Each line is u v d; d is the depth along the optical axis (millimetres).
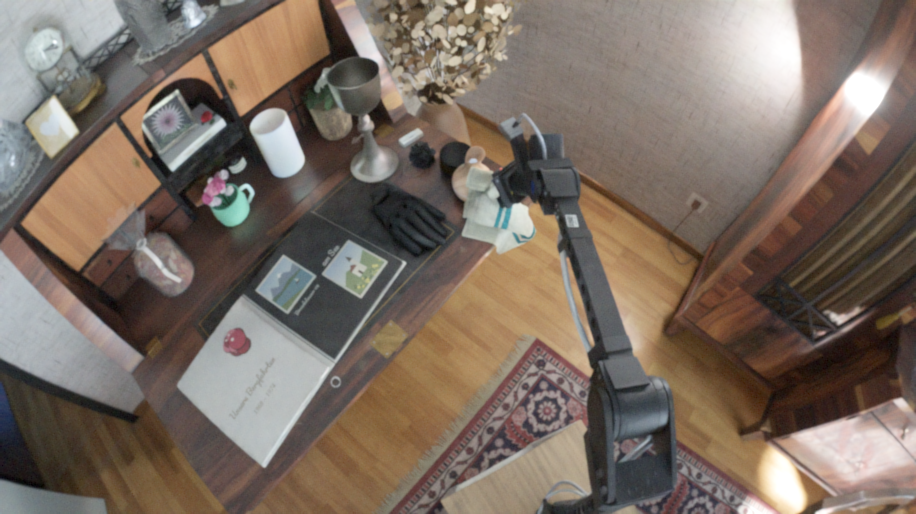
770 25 906
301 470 1441
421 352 1671
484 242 977
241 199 976
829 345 1001
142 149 774
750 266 1089
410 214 952
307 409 799
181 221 988
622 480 384
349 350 859
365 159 1049
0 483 688
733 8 960
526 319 1728
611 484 378
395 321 890
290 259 949
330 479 1428
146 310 902
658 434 420
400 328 881
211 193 892
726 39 1056
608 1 1258
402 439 1506
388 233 992
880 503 445
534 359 1641
